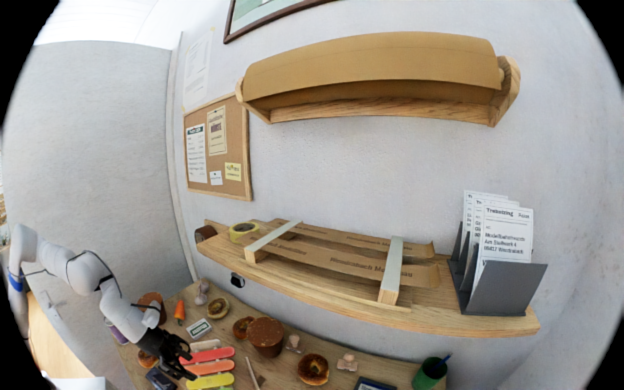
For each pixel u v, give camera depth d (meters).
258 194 0.511
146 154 0.622
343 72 0.215
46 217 0.180
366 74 0.204
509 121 0.216
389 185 0.356
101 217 0.440
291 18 0.341
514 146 0.222
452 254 0.295
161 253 0.731
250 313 0.629
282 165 0.453
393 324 0.198
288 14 0.335
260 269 0.301
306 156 0.419
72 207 0.306
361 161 0.369
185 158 0.636
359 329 0.475
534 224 0.223
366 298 0.227
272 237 0.352
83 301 0.298
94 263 0.180
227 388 0.293
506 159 0.237
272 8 0.344
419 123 0.302
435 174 0.311
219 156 0.537
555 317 0.179
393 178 0.349
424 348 0.396
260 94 0.278
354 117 0.352
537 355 0.183
